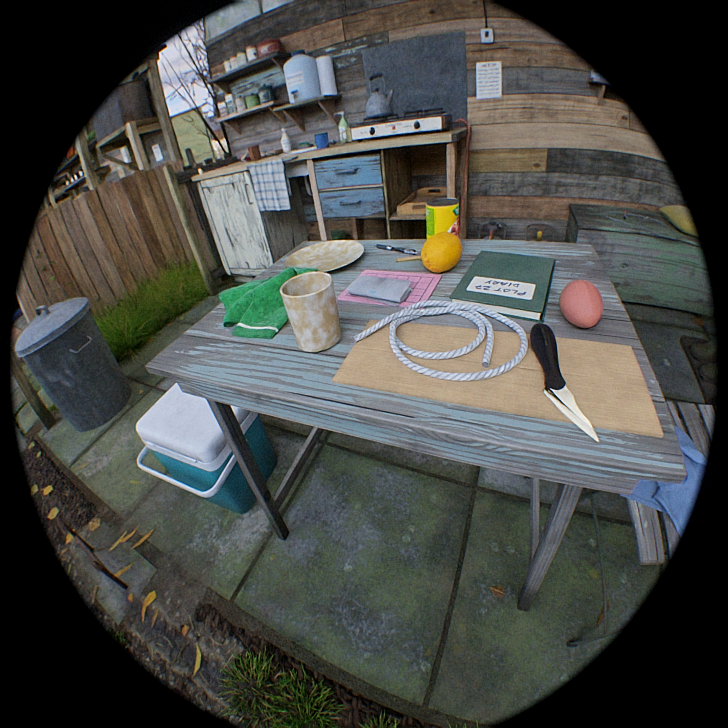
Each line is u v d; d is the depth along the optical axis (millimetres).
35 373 1278
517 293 503
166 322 2368
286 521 1032
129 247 2632
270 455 1170
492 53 1567
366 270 705
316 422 469
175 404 1042
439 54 1676
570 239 1780
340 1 1666
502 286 528
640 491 476
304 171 1983
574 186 1791
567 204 1863
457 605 777
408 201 2016
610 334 420
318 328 463
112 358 1606
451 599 793
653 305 1652
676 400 1131
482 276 566
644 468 266
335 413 395
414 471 1113
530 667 633
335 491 1094
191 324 2301
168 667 708
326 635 765
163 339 2178
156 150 3014
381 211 1858
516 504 960
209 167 2402
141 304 2442
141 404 1638
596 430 307
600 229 1506
